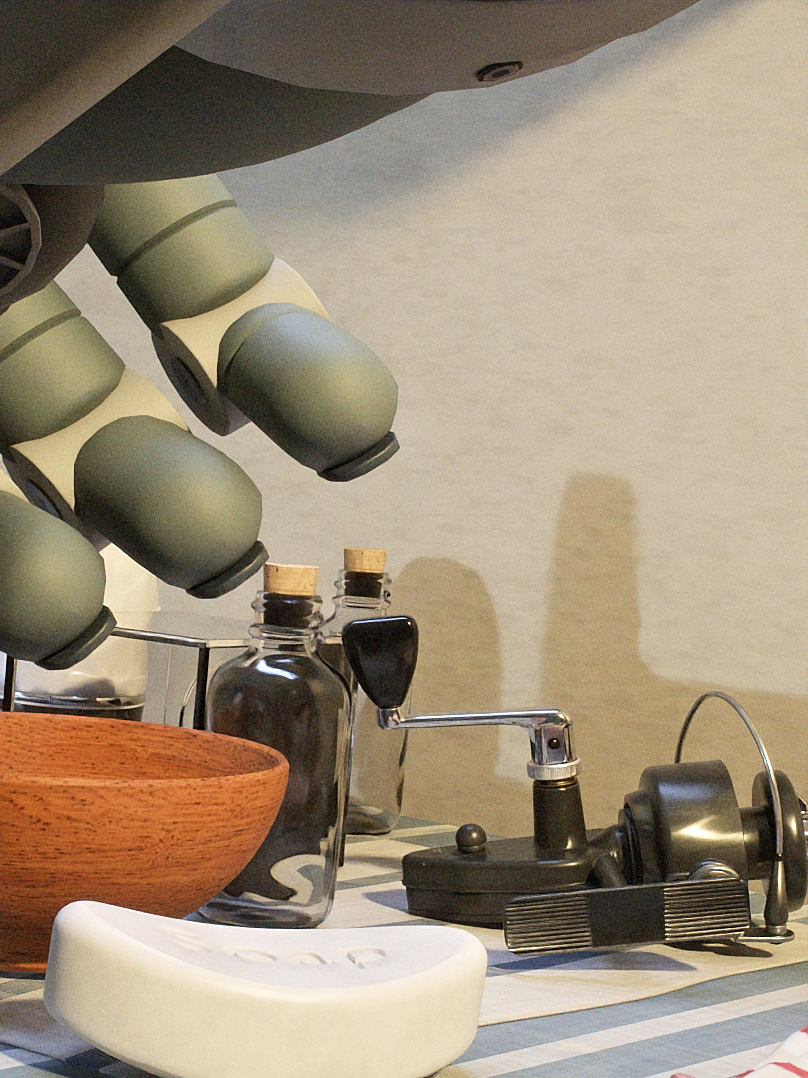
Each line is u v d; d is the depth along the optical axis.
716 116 0.809
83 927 0.462
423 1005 0.471
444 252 0.892
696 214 0.814
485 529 0.874
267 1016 0.456
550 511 0.853
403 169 0.907
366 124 0.219
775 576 0.788
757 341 0.795
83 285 1.034
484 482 0.875
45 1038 0.495
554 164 0.857
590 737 0.838
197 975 0.455
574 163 0.850
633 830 0.643
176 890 0.531
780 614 0.786
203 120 0.205
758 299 0.795
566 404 0.850
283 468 0.947
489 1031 0.534
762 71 0.797
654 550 0.822
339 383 0.368
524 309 0.864
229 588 0.376
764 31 0.797
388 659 0.642
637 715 0.825
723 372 0.804
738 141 0.803
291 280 0.391
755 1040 0.545
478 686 0.874
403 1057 0.469
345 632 0.641
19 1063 0.477
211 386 0.385
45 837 0.507
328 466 0.376
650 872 0.634
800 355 0.784
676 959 0.624
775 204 0.792
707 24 0.813
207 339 0.385
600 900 0.590
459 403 0.884
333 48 0.177
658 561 0.820
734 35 0.805
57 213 0.244
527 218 0.865
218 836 0.530
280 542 0.947
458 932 0.496
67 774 0.618
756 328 0.796
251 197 0.963
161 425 0.384
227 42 0.186
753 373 0.796
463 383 0.883
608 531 0.835
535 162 0.863
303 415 0.368
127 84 0.199
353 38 0.175
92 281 1.030
